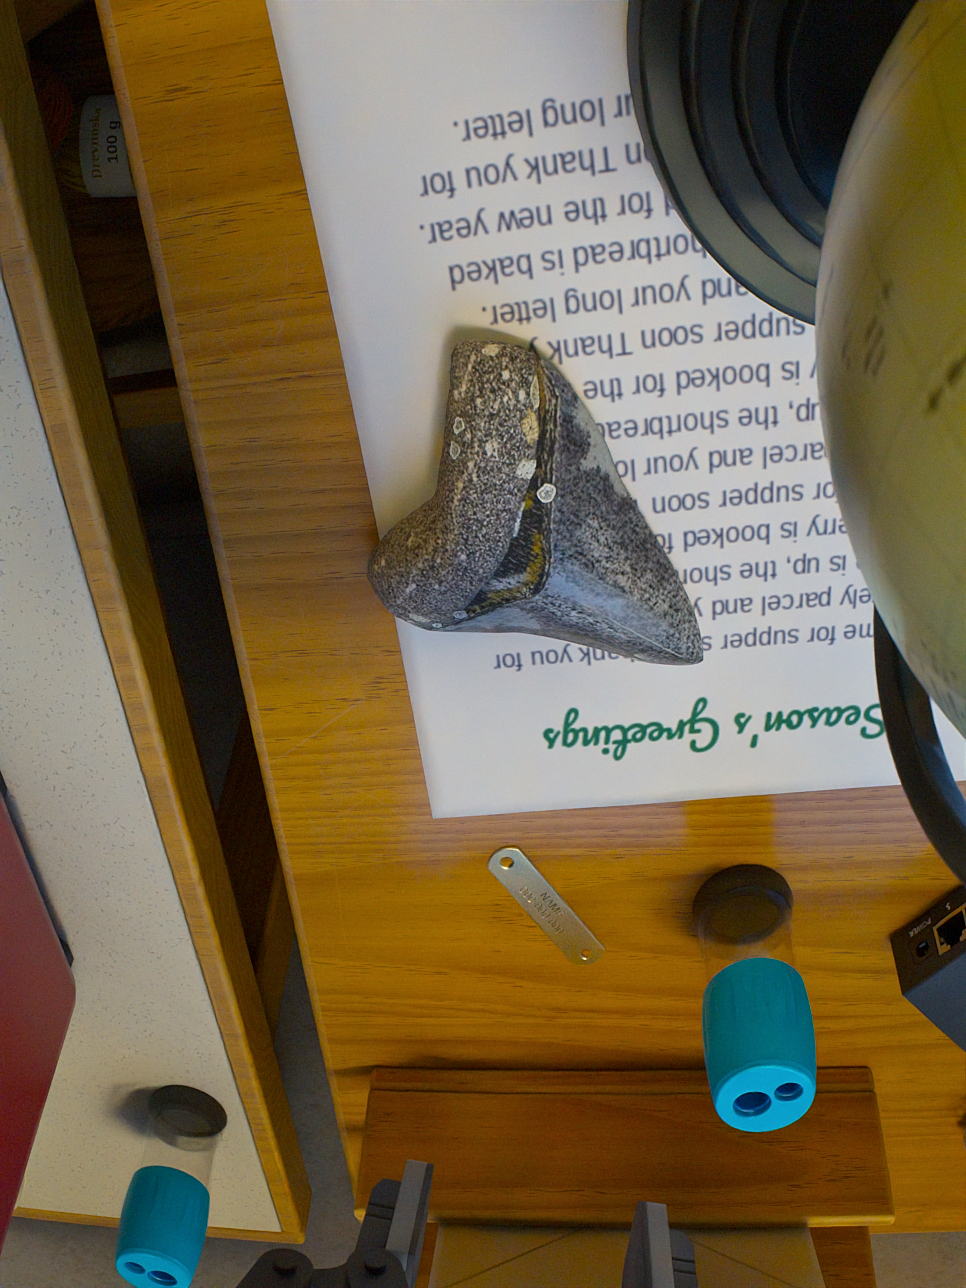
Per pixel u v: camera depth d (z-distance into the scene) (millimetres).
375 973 495
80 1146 613
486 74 266
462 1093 517
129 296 925
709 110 238
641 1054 501
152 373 973
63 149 924
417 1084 525
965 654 119
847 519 139
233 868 725
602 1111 496
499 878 445
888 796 387
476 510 321
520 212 288
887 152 111
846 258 121
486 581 335
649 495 333
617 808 414
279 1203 614
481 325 311
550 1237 466
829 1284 460
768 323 292
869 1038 470
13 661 406
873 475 123
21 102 296
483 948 474
